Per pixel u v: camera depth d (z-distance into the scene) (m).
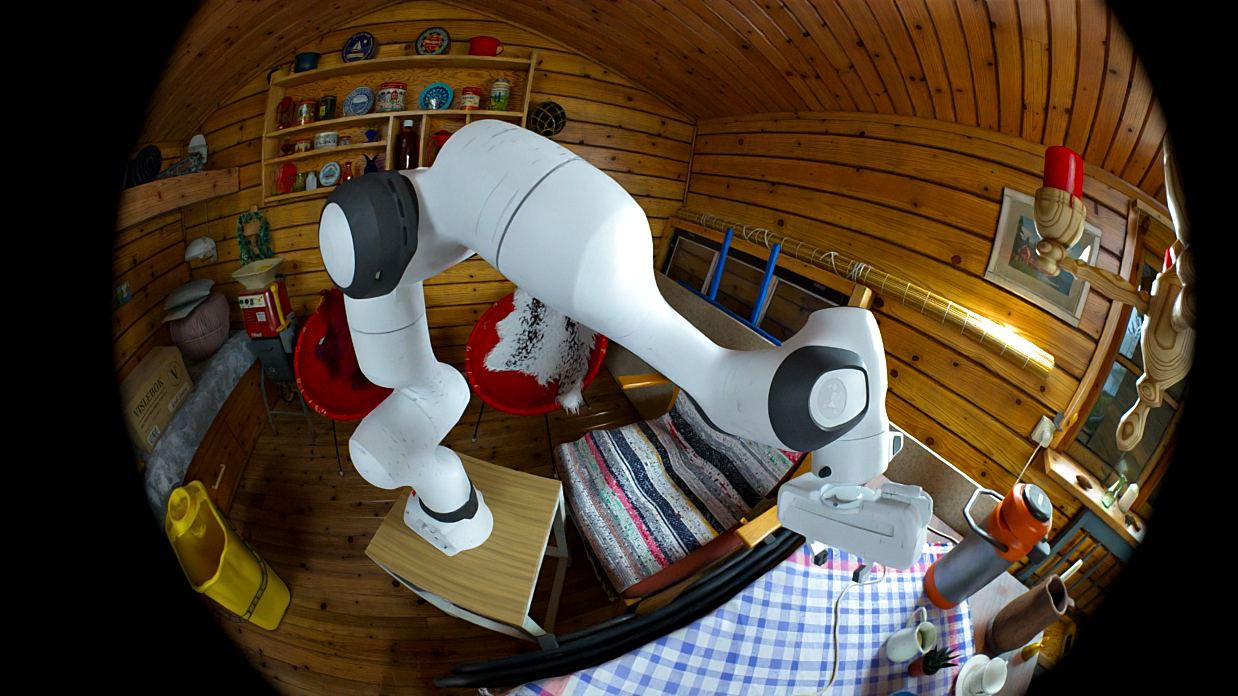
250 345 0.699
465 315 1.662
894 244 0.961
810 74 0.901
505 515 0.533
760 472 0.741
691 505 0.768
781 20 0.682
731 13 0.747
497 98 1.185
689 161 2.016
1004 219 0.532
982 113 0.474
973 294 0.678
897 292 0.892
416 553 0.363
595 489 0.783
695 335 0.318
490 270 1.650
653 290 0.281
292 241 0.893
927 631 0.147
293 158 0.688
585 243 0.180
